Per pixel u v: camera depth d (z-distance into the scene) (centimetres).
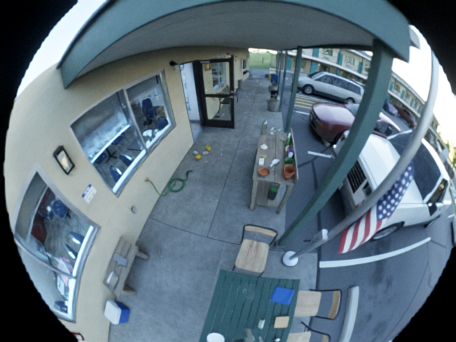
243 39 182.7
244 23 67.0
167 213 237.7
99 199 124.8
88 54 31.7
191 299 140.7
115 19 20.7
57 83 35.1
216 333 68.8
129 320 89.0
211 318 81.6
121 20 22.5
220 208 247.2
